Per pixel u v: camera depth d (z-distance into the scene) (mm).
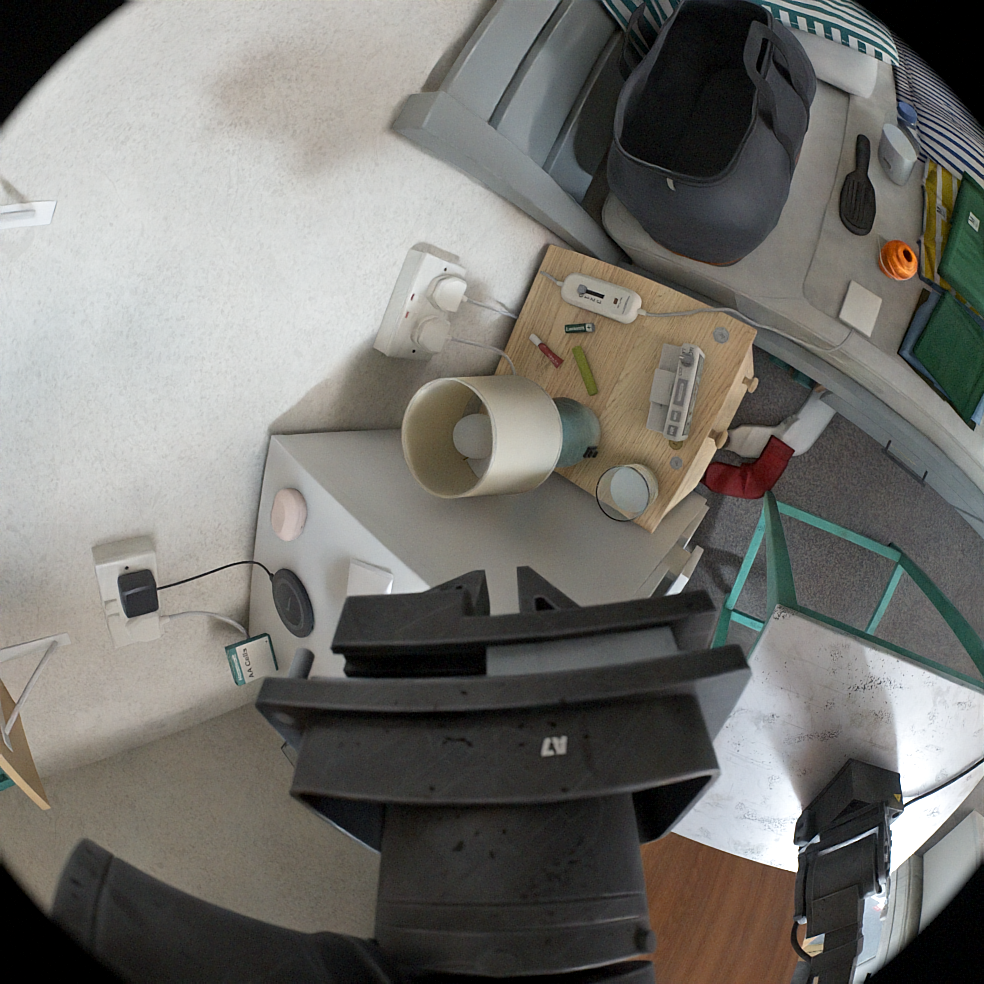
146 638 418
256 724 721
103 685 427
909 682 248
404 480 536
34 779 204
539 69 380
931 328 346
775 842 326
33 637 301
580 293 658
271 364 462
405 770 69
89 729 415
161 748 555
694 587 1174
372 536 409
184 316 341
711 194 374
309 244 407
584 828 62
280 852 508
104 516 361
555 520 606
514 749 72
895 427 546
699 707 74
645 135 491
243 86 222
